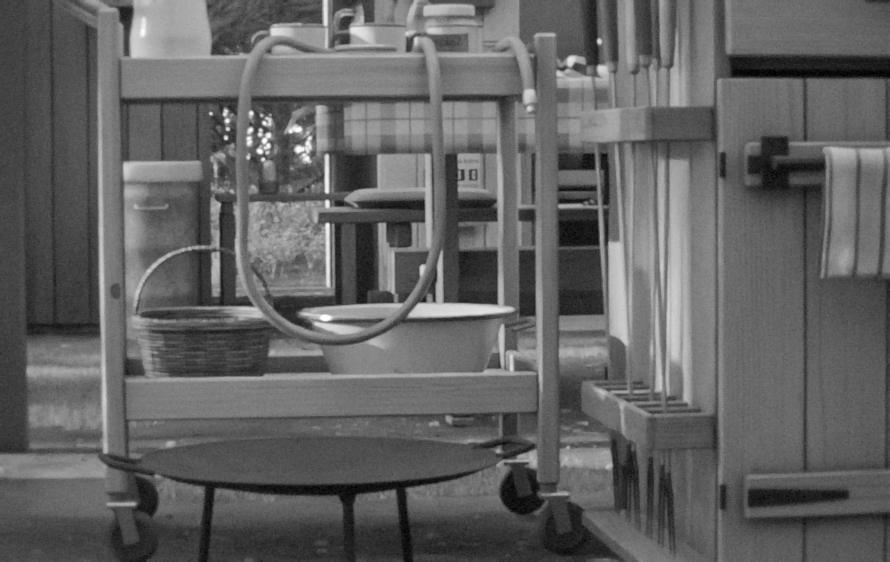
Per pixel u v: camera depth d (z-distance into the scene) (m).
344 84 3.435
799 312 2.714
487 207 6.041
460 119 5.059
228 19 18.413
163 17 3.489
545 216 3.472
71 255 7.956
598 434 5.015
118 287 3.405
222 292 8.095
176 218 7.667
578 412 5.442
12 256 4.727
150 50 3.493
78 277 7.962
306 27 3.661
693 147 2.816
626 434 2.833
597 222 10.190
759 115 2.698
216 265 10.976
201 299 8.015
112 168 3.396
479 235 7.858
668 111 2.704
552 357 3.483
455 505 4.020
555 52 3.464
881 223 2.643
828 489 2.710
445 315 3.529
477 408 3.480
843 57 2.721
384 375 3.464
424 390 3.469
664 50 2.803
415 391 3.468
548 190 3.471
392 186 7.817
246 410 3.441
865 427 2.730
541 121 3.465
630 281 3.023
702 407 2.788
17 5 4.706
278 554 3.545
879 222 2.644
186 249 3.614
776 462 2.719
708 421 2.726
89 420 5.272
